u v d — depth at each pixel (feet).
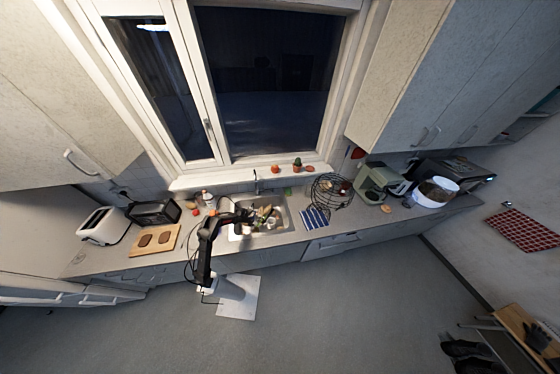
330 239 3.773
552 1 1.364
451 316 4.228
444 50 1.593
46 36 1.407
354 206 3.980
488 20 1.423
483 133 2.910
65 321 3.974
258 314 4.350
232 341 3.871
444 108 2.239
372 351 3.719
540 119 3.012
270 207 4.146
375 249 5.946
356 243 4.982
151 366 3.437
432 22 1.472
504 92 2.193
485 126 2.750
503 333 3.875
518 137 3.355
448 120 2.453
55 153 1.639
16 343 3.550
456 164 4.028
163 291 4.712
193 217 3.634
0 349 3.440
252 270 5.329
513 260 3.710
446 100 2.129
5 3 1.131
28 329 3.779
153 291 4.696
